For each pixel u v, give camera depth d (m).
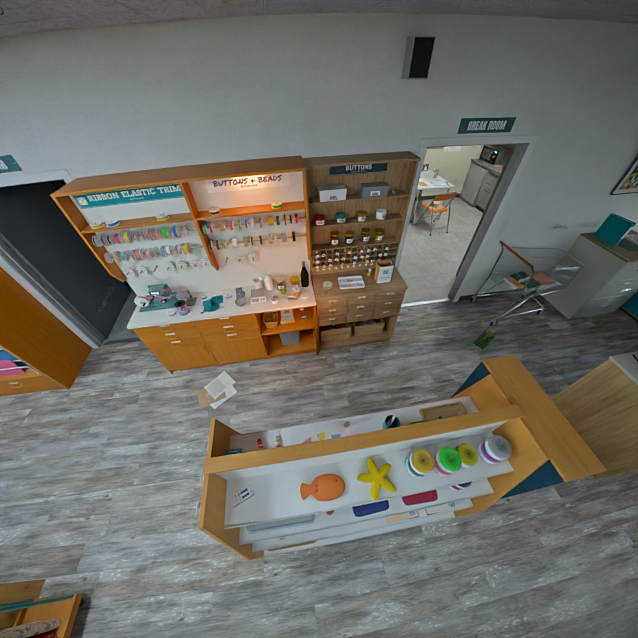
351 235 2.350
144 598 1.622
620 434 1.822
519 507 1.920
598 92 1.905
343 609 1.577
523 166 2.272
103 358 3.067
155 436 2.399
